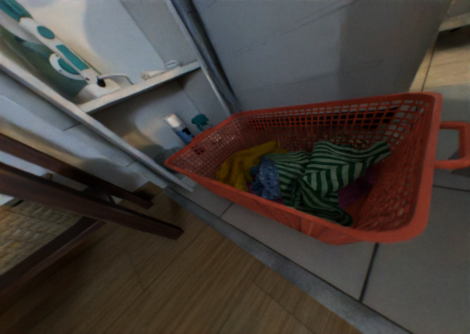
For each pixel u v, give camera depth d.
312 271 0.266
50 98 0.288
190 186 0.585
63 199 0.230
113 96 0.330
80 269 0.461
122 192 0.501
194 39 0.448
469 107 0.436
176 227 0.426
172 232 0.402
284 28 0.374
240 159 0.477
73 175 0.403
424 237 0.251
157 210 0.562
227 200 0.477
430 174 0.142
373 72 0.360
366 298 0.221
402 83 0.354
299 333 0.217
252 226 0.376
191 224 0.450
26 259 0.265
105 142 0.474
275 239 0.332
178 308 0.292
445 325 0.183
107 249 0.489
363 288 0.230
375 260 0.250
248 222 0.388
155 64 0.494
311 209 0.327
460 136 0.165
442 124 0.185
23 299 0.445
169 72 0.392
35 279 0.456
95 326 0.318
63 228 0.293
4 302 0.425
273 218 0.332
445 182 0.305
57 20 0.339
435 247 0.238
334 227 0.134
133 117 0.497
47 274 0.473
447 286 0.205
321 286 0.245
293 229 0.335
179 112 0.600
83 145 0.445
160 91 0.529
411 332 0.187
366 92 0.401
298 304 0.240
